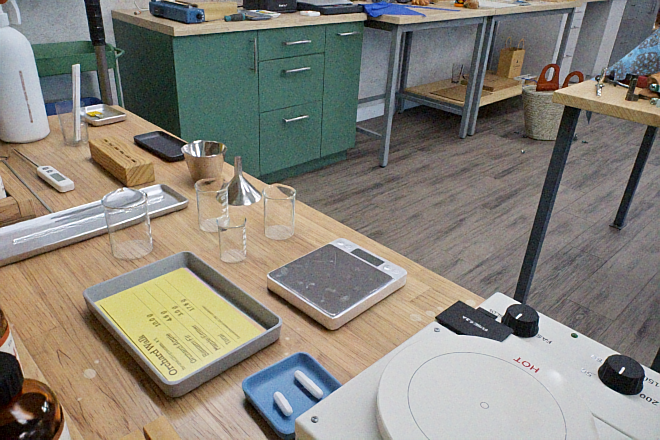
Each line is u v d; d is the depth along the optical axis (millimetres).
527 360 364
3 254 608
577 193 3074
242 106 2572
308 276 570
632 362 407
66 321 515
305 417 336
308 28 2678
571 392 339
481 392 336
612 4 5268
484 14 3365
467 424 313
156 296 545
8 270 586
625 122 4441
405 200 2878
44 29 2361
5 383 222
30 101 906
